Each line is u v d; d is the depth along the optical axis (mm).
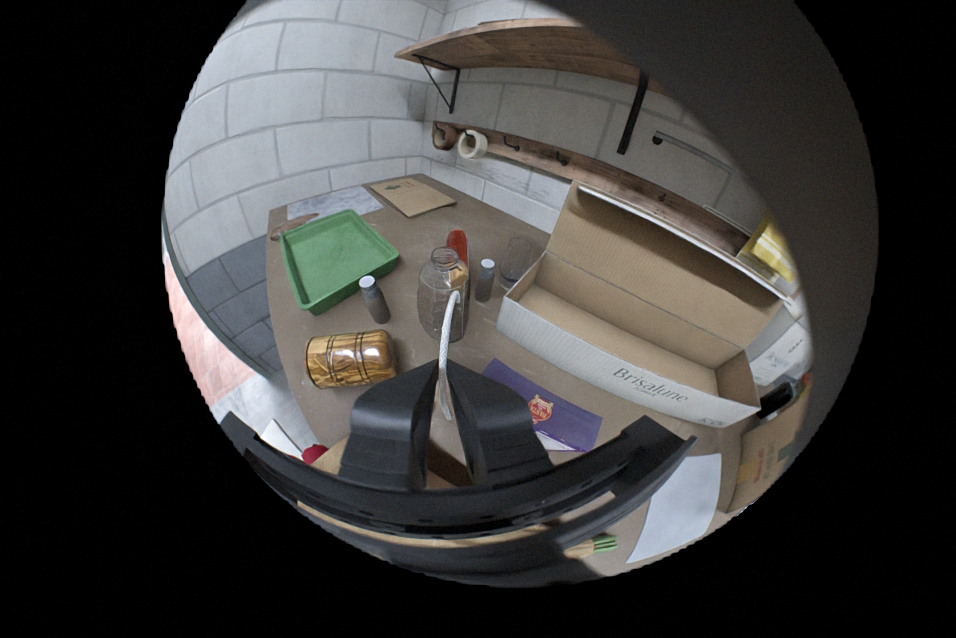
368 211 531
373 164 723
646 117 411
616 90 421
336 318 232
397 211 582
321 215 437
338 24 261
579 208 347
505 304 277
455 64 567
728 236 366
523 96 563
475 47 394
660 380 185
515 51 393
